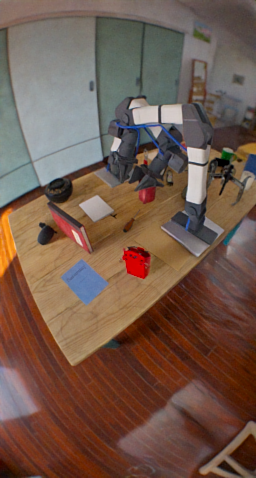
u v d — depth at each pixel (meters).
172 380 0.898
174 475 0.379
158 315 1.193
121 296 0.536
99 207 0.775
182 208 0.822
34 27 0.633
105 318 0.484
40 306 0.474
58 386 0.769
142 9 1.040
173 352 1.026
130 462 0.455
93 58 1.354
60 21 0.747
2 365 0.738
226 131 4.163
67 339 0.425
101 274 0.578
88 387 0.809
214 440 0.585
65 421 0.604
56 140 1.797
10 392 0.620
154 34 1.525
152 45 1.665
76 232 0.555
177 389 0.858
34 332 0.980
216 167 1.035
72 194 0.837
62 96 1.475
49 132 1.664
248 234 1.766
